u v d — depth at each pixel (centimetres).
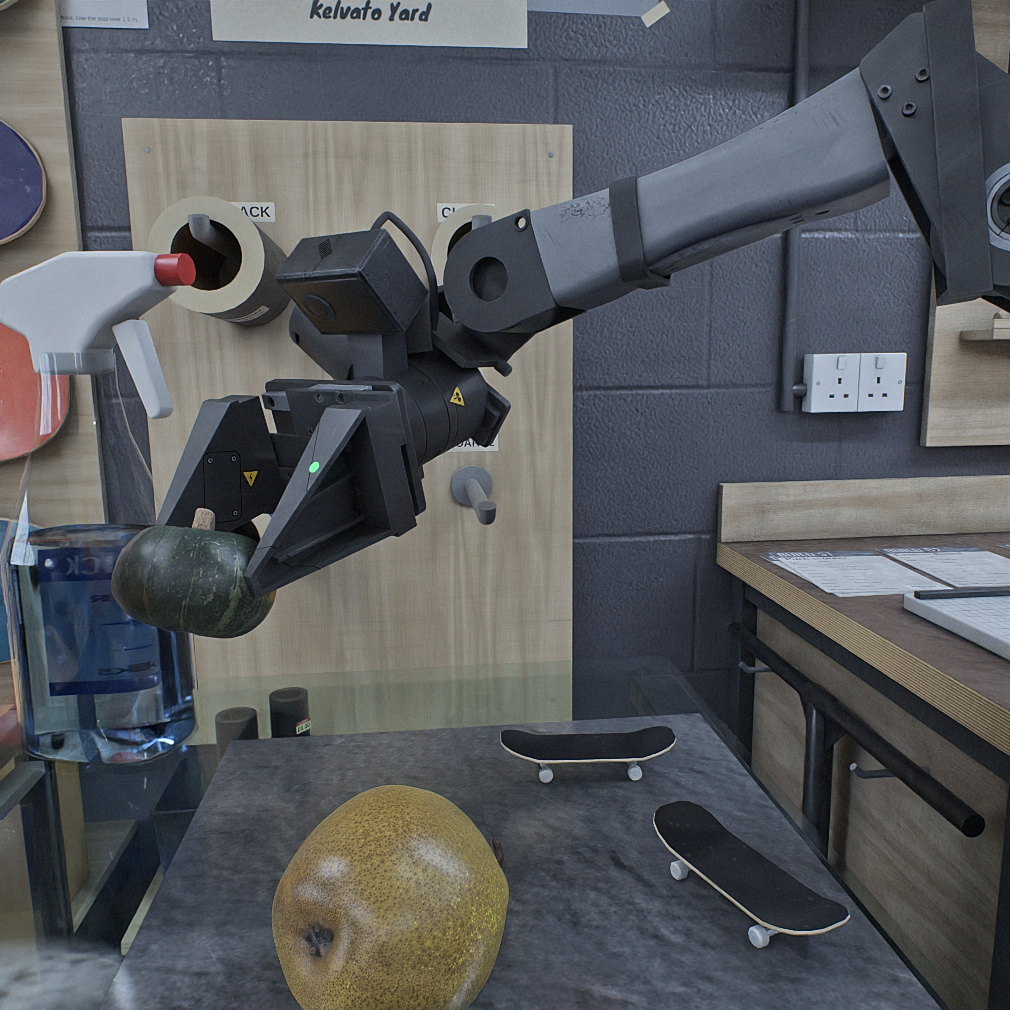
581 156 117.4
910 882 87.5
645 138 117.9
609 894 35.1
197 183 110.9
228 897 35.3
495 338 52.5
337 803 42.8
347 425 38.5
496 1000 29.4
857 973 30.4
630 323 122.1
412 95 113.7
